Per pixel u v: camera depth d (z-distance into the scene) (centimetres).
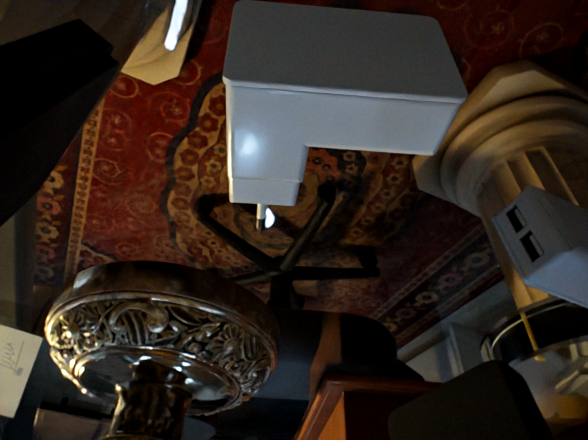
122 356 23.5
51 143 5.6
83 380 26.1
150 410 23.9
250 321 24.7
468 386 9.0
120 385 25.3
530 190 18.5
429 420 9.2
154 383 24.7
